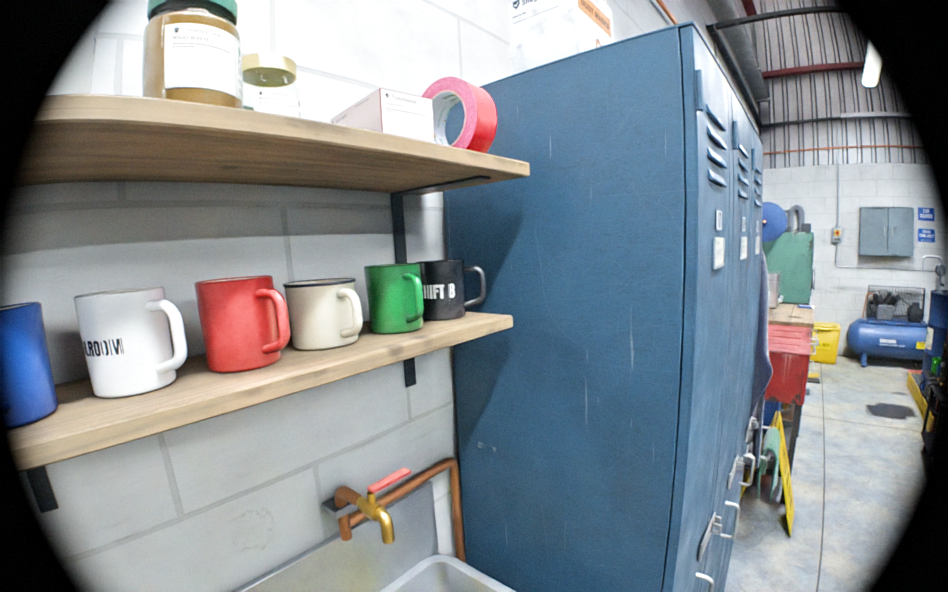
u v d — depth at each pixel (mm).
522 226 691
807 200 4818
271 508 594
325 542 660
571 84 595
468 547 914
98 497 423
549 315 684
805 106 4646
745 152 819
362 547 710
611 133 570
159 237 465
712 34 2631
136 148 313
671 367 569
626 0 1479
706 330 604
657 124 529
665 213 542
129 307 339
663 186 538
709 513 808
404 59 721
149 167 382
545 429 726
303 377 413
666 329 566
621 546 661
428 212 794
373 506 581
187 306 496
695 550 733
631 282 588
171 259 477
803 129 4722
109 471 433
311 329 492
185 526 501
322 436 655
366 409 717
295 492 624
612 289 607
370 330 614
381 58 683
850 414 3208
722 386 762
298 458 625
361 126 516
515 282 718
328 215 637
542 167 649
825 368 4424
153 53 293
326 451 662
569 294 654
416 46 738
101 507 425
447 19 791
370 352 479
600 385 644
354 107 522
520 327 726
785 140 4905
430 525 839
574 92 594
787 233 3845
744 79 3992
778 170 4975
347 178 556
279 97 448
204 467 520
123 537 443
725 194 666
